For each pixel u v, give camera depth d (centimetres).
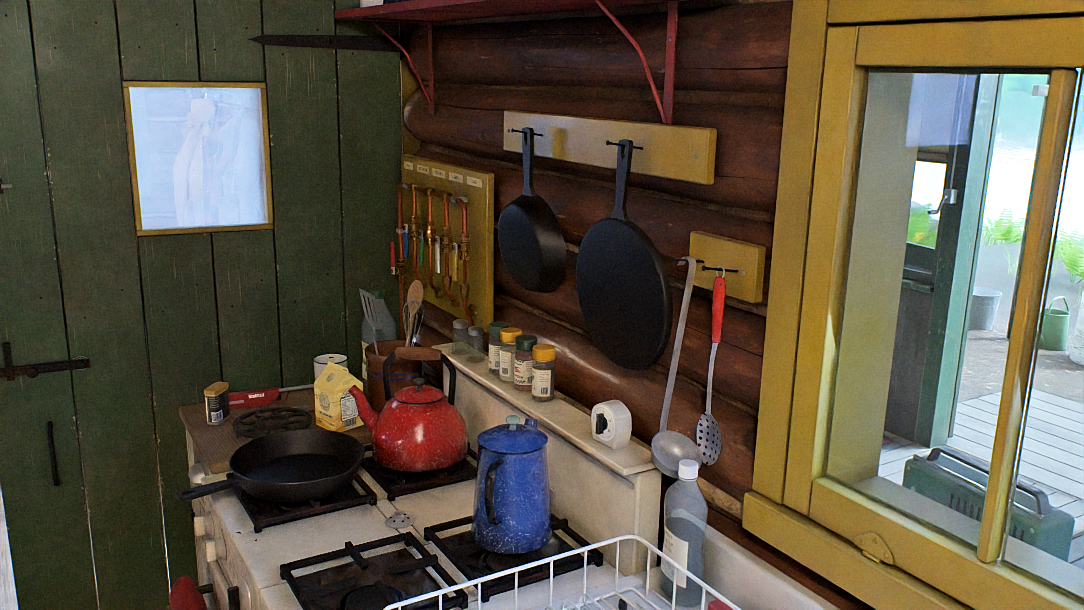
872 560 115.3
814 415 121.9
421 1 173.0
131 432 224.2
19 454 214.2
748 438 140.6
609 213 164.7
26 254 205.1
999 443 99.3
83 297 212.3
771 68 126.5
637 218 157.8
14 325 207.3
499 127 194.0
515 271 181.0
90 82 202.7
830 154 114.6
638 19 153.8
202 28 210.1
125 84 205.5
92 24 200.2
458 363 195.8
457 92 218.3
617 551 138.7
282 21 217.4
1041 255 93.9
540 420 166.5
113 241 212.3
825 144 115.1
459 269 213.8
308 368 240.3
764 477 131.7
